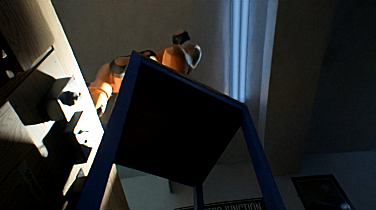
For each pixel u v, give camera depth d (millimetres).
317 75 2218
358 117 2796
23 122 612
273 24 1987
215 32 2166
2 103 547
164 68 725
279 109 2384
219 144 872
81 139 781
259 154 649
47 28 716
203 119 837
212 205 2631
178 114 817
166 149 895
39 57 699
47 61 723
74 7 1994
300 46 2060
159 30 2120
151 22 2082
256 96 2556
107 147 421
